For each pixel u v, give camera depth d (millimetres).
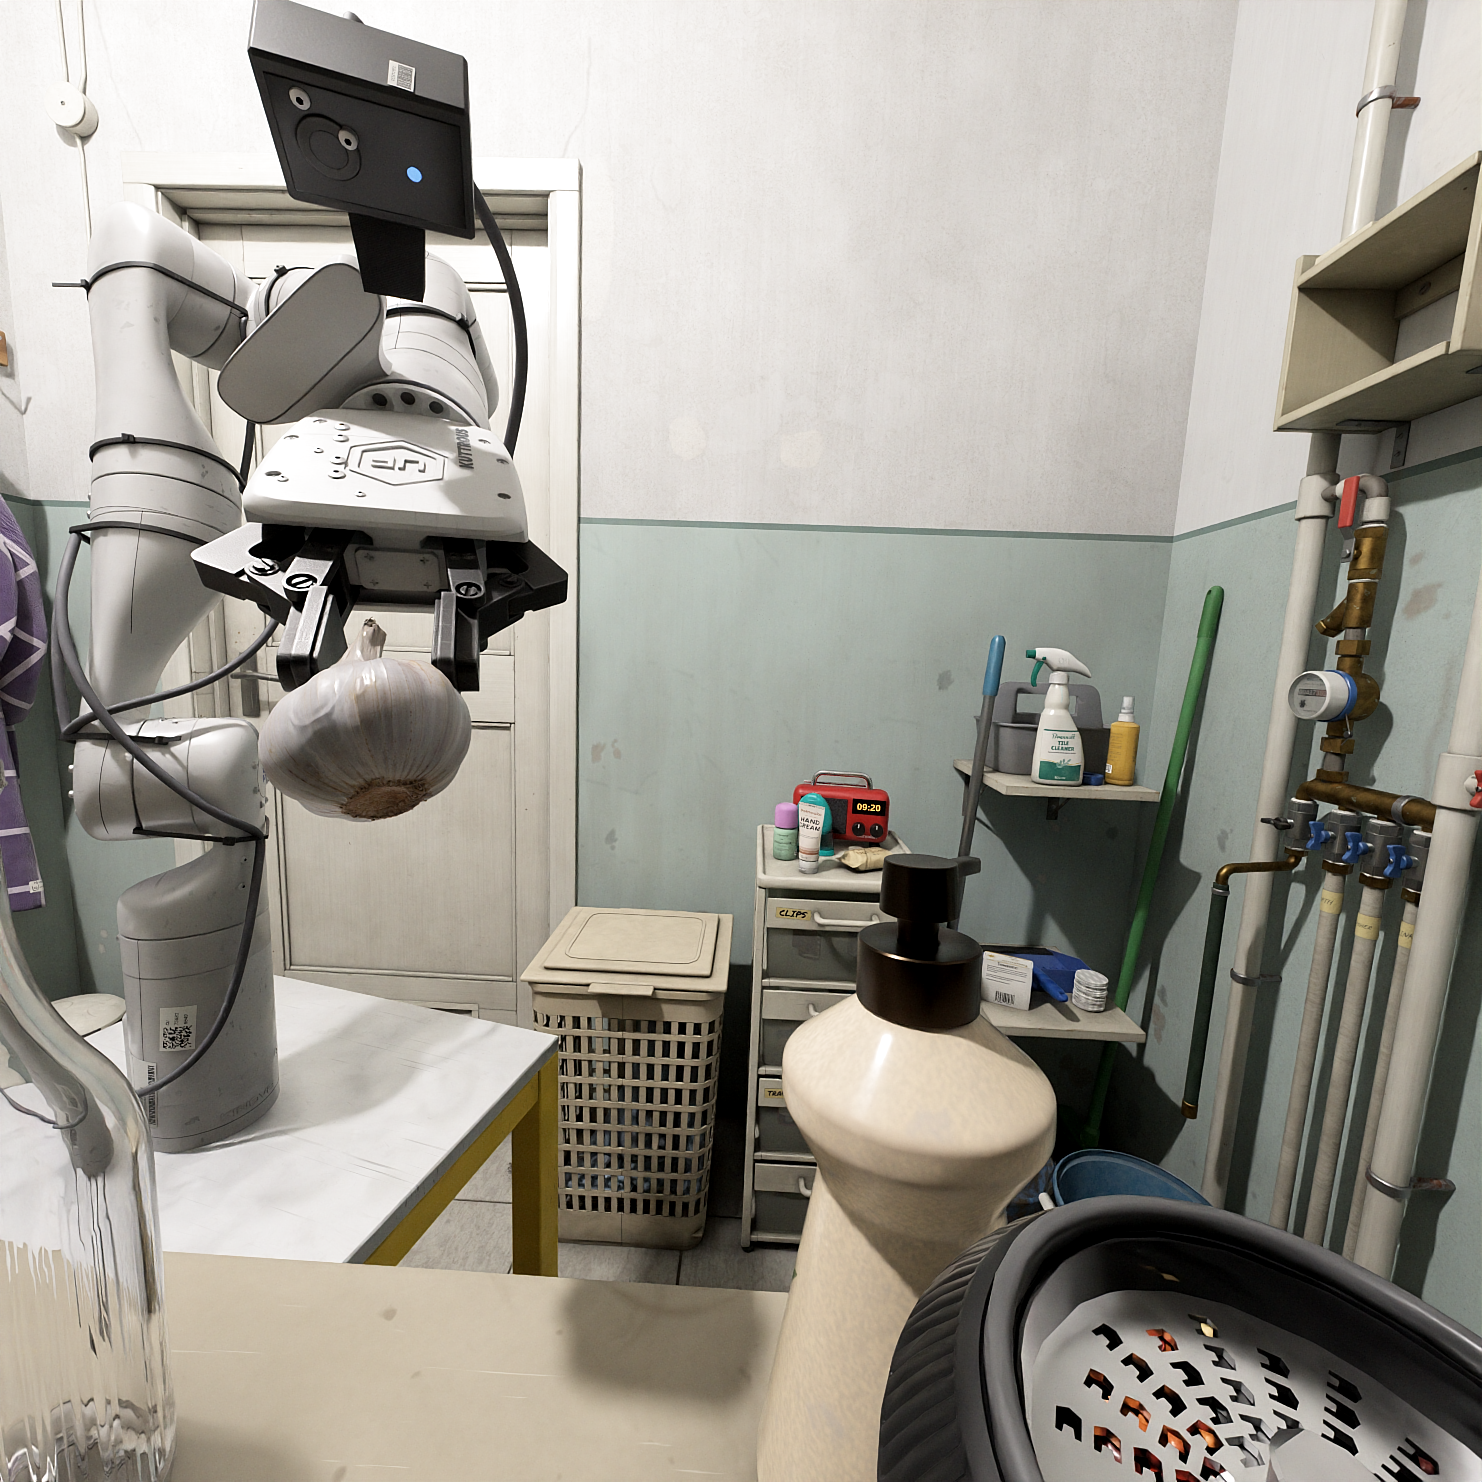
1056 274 1286
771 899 1089
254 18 206
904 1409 57
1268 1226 67
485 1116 538
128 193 1313
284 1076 573
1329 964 886
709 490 1363
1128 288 1285
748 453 1350
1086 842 1431
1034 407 1320
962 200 1275
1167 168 1255
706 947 1204
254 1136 503
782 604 1387
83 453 1398
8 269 1354
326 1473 173
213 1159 479
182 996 472
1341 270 834
